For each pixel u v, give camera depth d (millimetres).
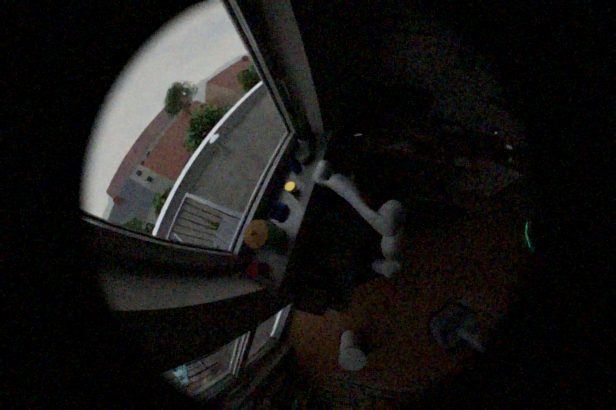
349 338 1020
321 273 883
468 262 1073
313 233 1185
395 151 1206
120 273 148
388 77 1065
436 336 778
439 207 661
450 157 939
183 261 356
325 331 1268
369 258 992
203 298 293
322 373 1011
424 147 1093
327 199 1201
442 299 1033
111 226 158
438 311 971
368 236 1617
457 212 610
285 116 789
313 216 1085
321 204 1250
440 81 824
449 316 785
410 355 859
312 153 838
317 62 595
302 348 1219
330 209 1155
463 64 539
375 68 1031
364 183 1124
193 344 218
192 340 218
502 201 1103
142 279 194
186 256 367
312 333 1288
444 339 667
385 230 366
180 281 303
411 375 716
